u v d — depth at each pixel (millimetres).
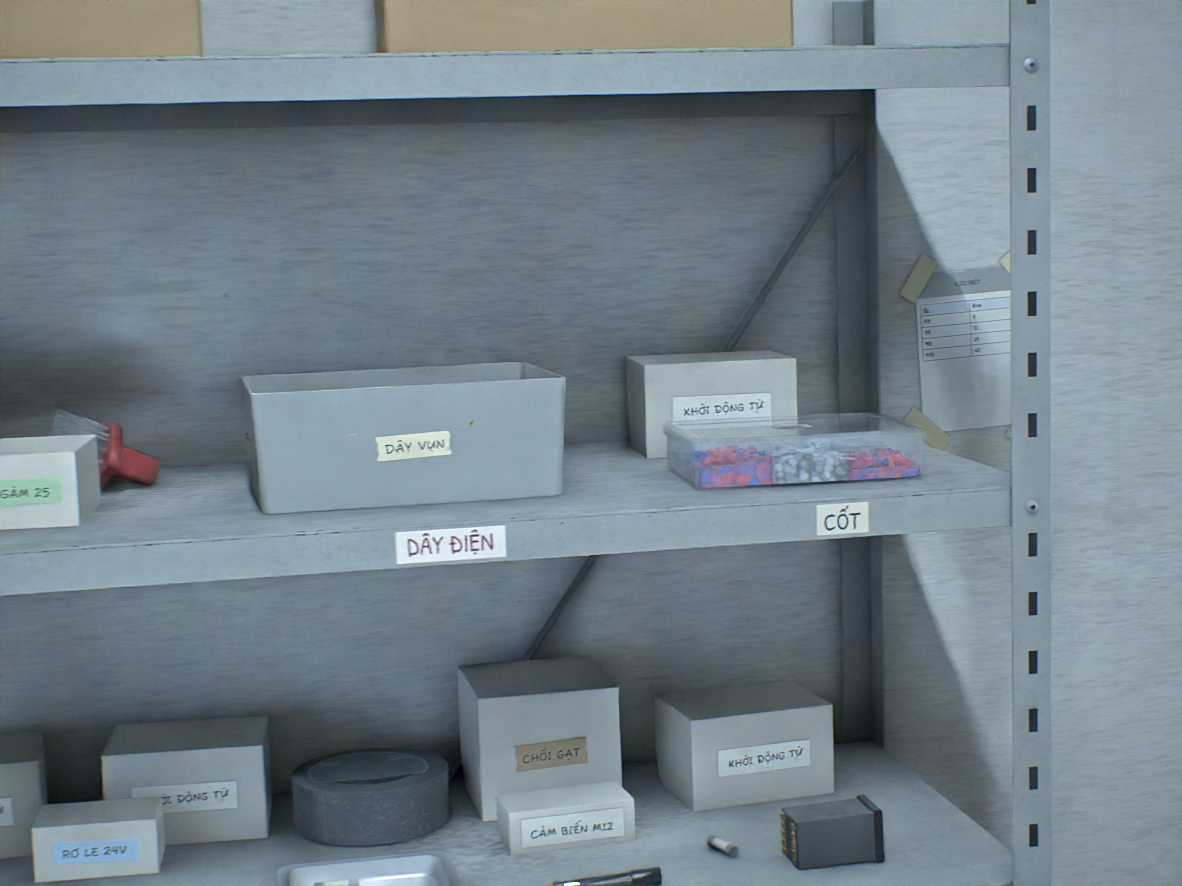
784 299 1965
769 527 1516
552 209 1906
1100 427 2051
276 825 1802
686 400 1783
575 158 1904
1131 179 2025
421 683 1934
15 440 1581
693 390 1783
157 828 1686
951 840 1700
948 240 1993
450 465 1551
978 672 2056
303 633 1904
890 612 2027
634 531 1494
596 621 1963
